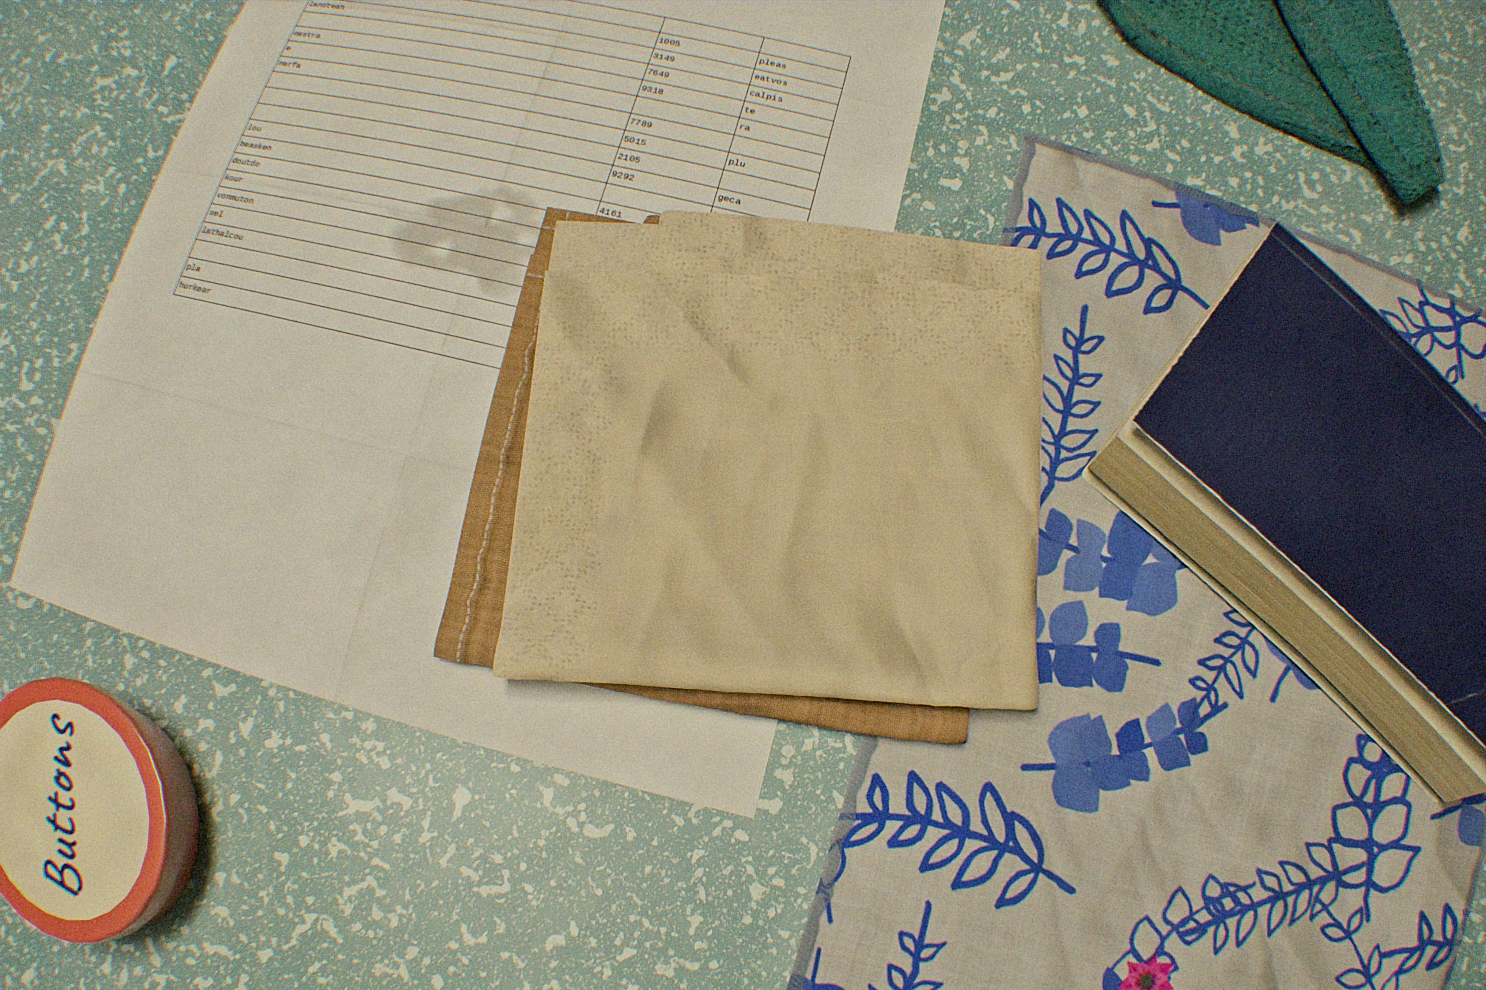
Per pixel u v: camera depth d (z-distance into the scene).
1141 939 0.365
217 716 0.373
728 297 0.404
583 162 0.424
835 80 0.436
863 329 0.403
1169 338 0.415
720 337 0.400
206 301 0.407
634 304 0.403
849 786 0.375
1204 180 0.432
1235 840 0.374
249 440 0.396
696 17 0.441
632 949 0.361
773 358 0.399
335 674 0.378
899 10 0.445
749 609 0.376
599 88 0.432
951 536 0.386
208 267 0.411
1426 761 0.363
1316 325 0.383
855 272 0.409
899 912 0.366
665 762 0.375
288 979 0.353
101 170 0.420
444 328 0.407
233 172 0.420
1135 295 0.418
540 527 0.386
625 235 0.413
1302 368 0.375
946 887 0.368
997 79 0.439
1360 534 0.355
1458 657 0.344
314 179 0.420
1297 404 0.370
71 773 0.333
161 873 0.327
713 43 0.438
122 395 0.398
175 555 0.385
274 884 0.361
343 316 0.407
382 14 0.439
